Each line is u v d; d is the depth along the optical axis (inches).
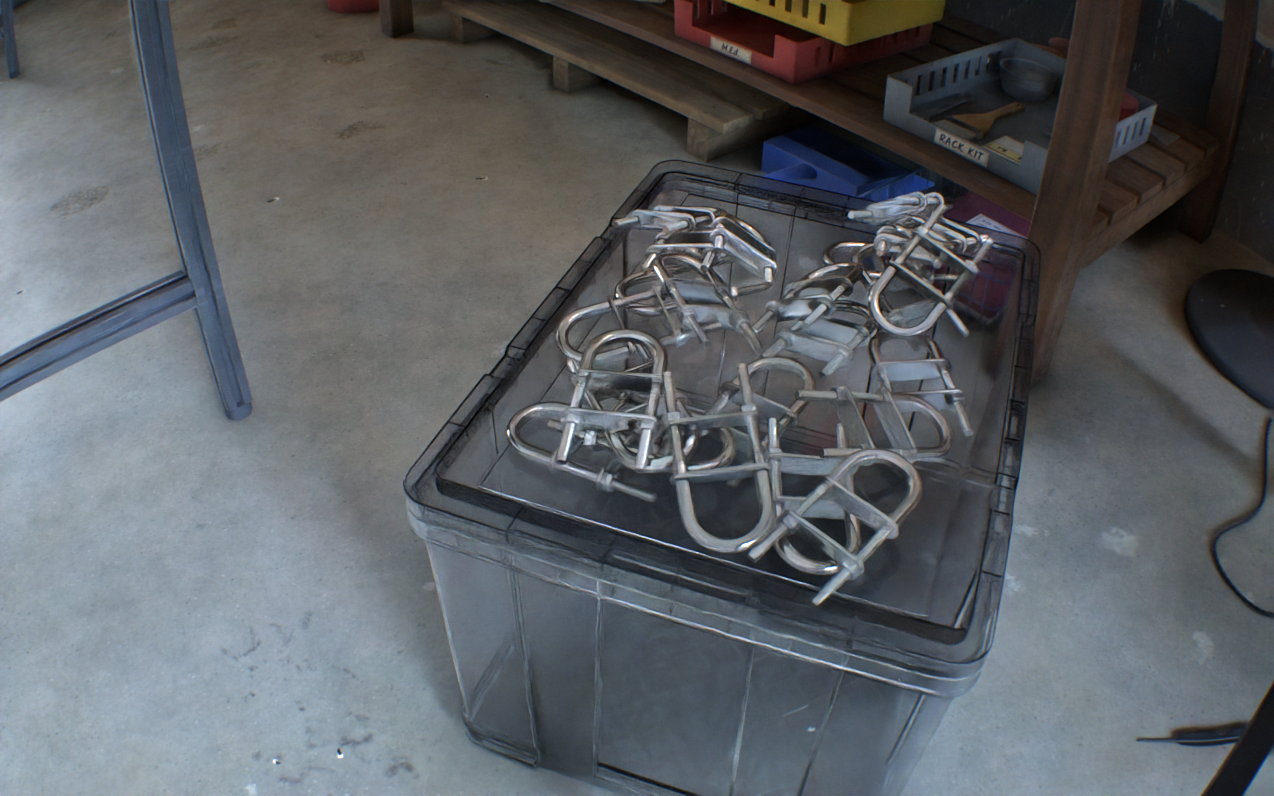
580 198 64.87
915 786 33.57
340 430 47.78
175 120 37.92
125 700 35.38
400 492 44.72
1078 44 39.07
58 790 31.62
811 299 31.87
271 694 36.25
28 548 41.05
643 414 26.01
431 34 89.07
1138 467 46.15
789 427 28.81
